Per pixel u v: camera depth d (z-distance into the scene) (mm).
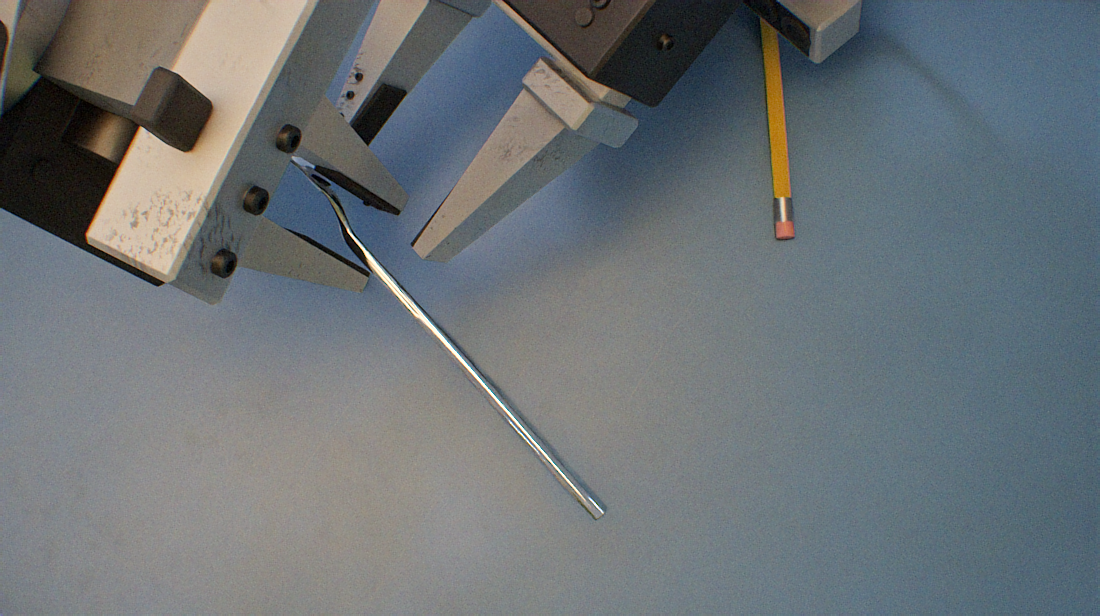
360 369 528
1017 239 530
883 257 530
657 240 532
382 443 524
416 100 540
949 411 522
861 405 523
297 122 280
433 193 536
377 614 516
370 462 523
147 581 519
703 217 533
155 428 526
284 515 521
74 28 318
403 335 529
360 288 450
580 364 527
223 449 525
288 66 266
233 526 521
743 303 529
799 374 525
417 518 520
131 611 517
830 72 539
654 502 520
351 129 426
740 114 538
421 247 432
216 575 519
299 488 522
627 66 395
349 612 516
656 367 526
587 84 404
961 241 530
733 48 541
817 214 532
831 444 521
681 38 405
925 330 526
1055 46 540
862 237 531
